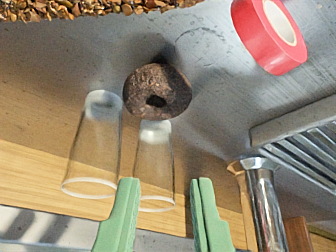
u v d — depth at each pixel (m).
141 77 0.291
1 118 0.423
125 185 0.152
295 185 0.657
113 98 0.378
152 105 0.328
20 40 0.296
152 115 0.332
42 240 0.297
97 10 0.193
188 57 0.312
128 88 0.300
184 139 0.474
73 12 0.195
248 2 0.207
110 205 0.573
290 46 0.218
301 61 0.221
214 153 0.519
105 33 0.286
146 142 0.484
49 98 0.380
